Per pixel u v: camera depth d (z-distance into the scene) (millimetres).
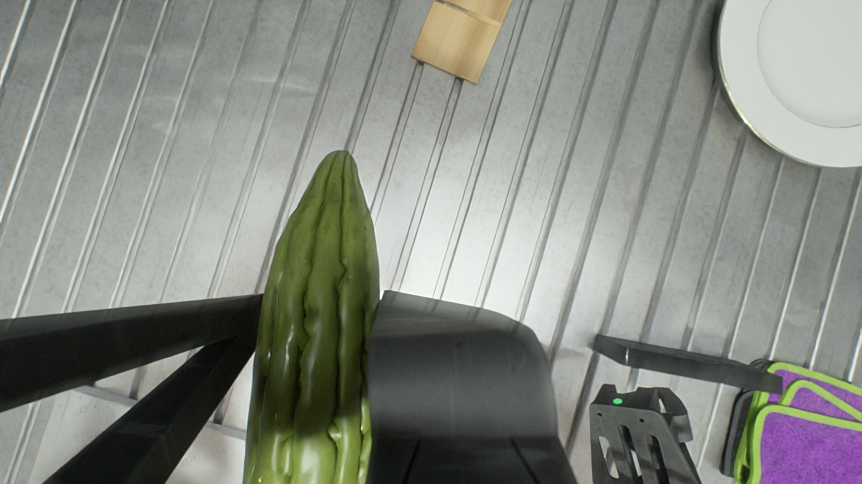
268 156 416
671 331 424
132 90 414
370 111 420
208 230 412
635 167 427
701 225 428
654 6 441
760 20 418
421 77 423
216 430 395
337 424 93
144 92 426
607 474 255
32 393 53
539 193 423
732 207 429
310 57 420
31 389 53
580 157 426
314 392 91
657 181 427
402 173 420
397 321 55
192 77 424
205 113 415
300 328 96
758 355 426
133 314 72
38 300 406
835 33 429
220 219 413
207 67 417
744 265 428
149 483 73
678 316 424
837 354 428
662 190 427
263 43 419
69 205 409
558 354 420
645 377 422
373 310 106
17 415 402
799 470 395
